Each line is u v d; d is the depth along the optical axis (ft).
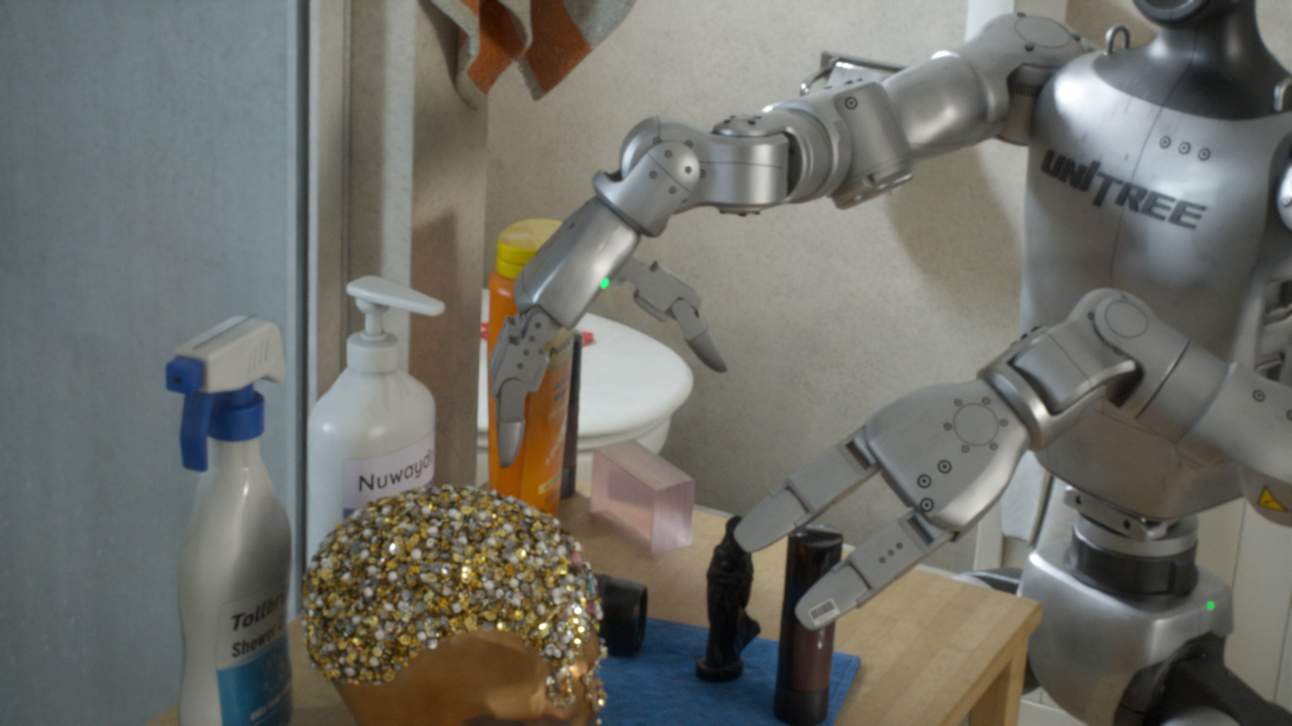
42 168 6.170
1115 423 5.812
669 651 5.410
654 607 5.613
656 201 5.202
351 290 5.053
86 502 6.455
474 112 5.914
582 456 9.551
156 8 5.865
